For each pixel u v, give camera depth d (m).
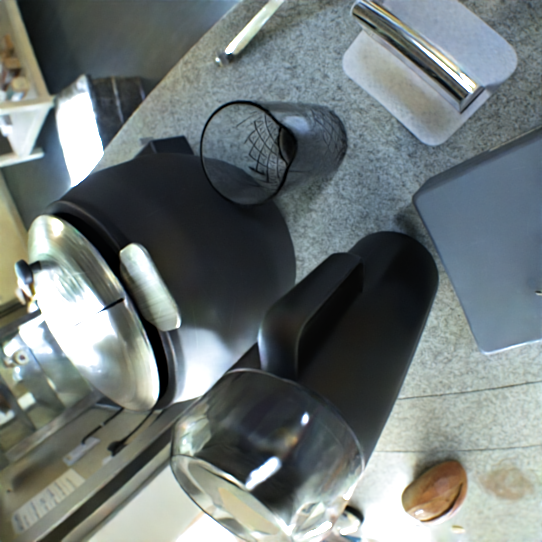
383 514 0.641
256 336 0.400
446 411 0.460
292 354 0.176
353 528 0.657
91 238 0.305
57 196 2.685
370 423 0.190
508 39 0.253
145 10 1.471
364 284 0.278
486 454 0.447
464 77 0.235
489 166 0.244
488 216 0.260
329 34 0.344
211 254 0.331
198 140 0.506
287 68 0.388
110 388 0.371
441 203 0.278
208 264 0.327
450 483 0.447
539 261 0.248
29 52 1.875
